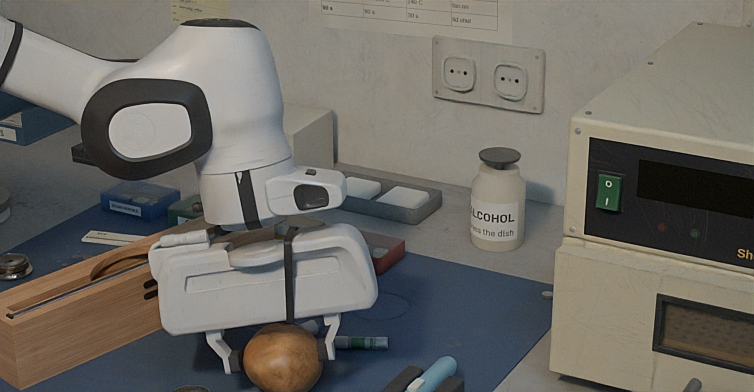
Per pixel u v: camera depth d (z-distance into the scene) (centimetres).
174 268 118.3
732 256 113.3
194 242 119.1
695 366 116.1
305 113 174.7
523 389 124.7
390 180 169.1
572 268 119.0
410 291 143.9
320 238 116.4
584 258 118.0
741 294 111.5
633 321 117.7
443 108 170.5
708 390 116.2
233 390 124.6
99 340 130.5
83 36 197.9
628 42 154.6
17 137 189.0
